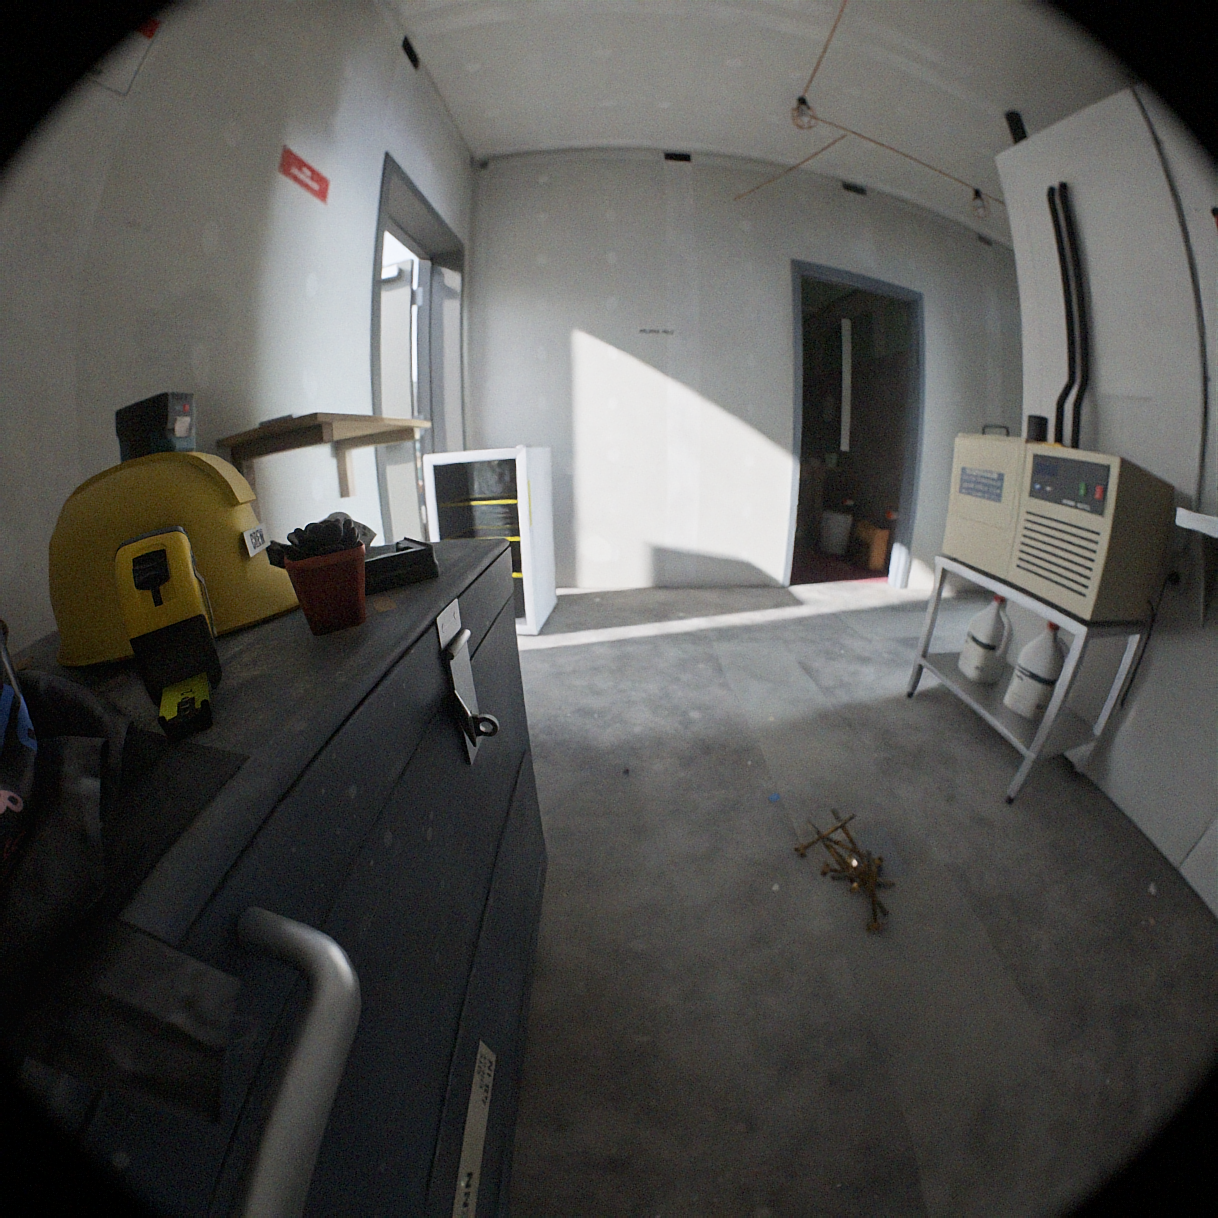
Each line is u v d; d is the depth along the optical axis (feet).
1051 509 2.381
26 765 0.176
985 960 1.564
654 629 6.823
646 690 5.122
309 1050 0.197
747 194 5.756
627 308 6.836
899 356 8.436
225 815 0.348
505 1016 1.204
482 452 5.609
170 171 0.764
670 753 4.022
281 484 2.846
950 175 3.922
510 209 5.952
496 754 1.517
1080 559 2.119
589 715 4.647
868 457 10.815
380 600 1.040
